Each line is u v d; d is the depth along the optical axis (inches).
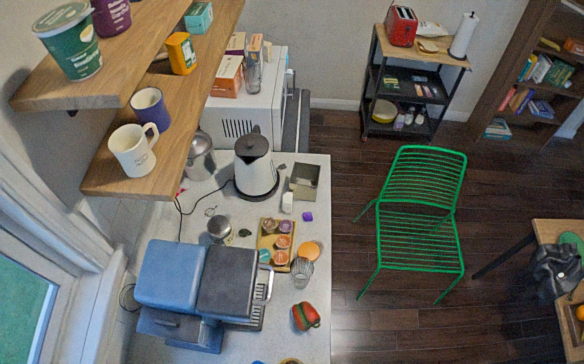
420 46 73.00
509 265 78.02
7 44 15.35
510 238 82.85
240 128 48.84
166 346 33.88
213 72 35.07
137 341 33.85
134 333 34.37
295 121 58.14
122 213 33.18
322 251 41.90
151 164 26.34
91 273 29.47
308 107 60.68
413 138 103.45
